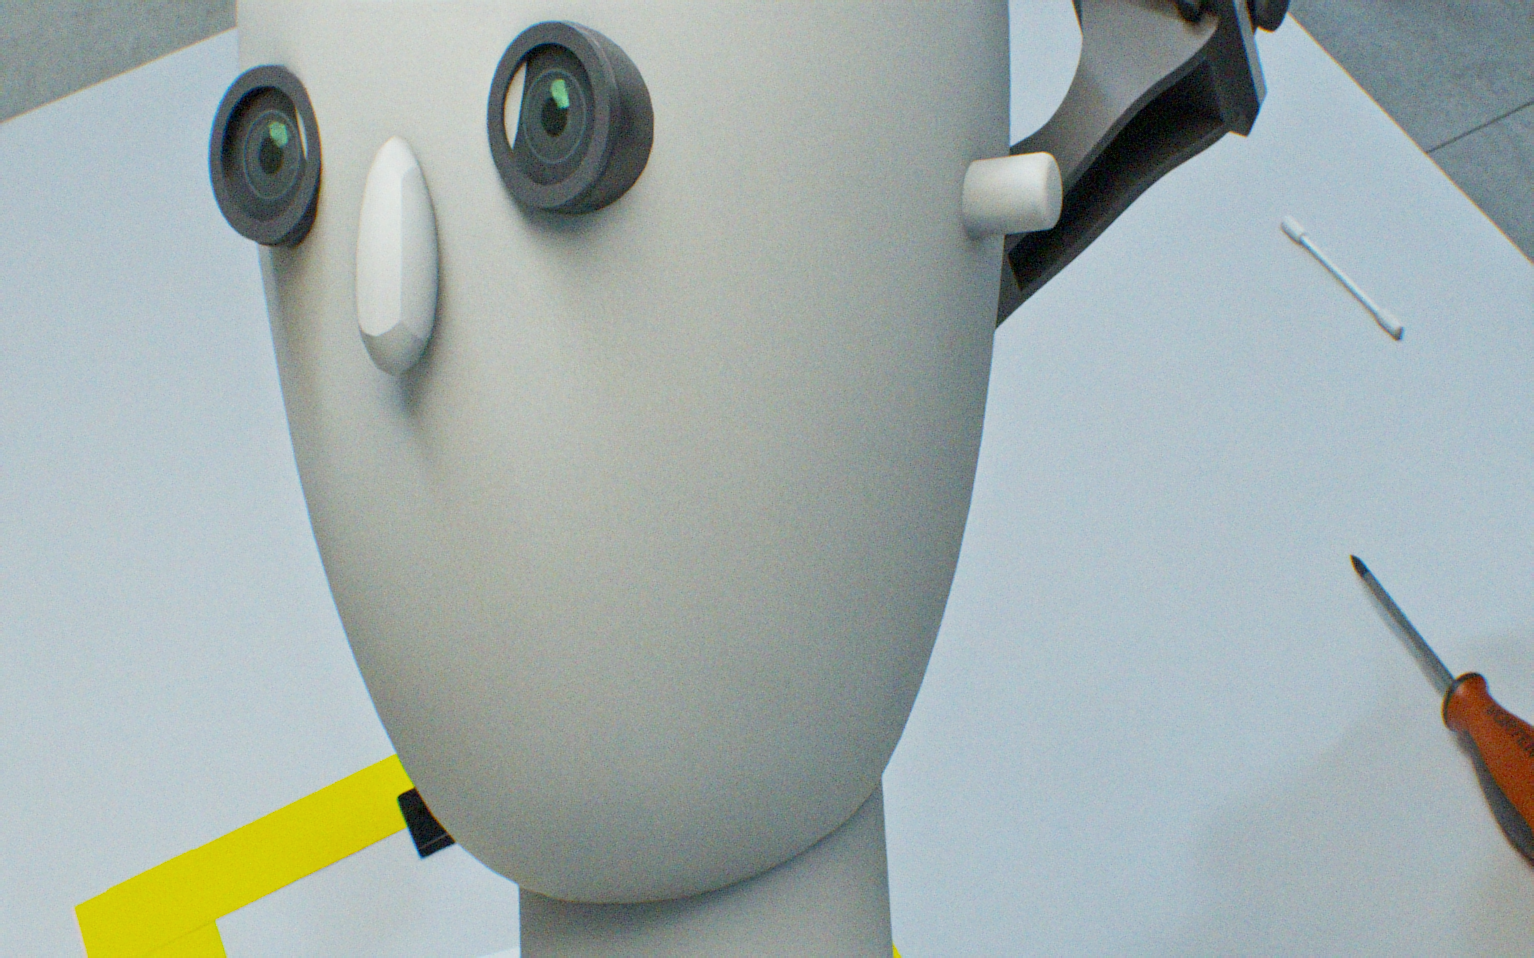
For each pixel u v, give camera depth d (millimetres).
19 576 1161
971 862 999
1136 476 1119
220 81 1382
